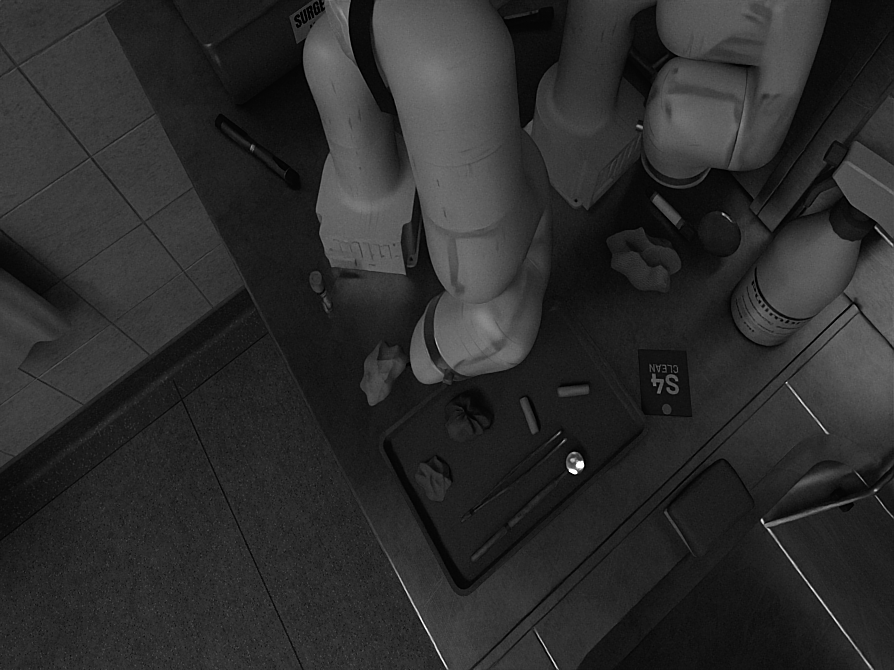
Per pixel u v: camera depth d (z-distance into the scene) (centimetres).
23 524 161.8
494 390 73.9
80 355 146.5
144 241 135.0
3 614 154.7
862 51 57.7
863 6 56.7
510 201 41.0
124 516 161.2
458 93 33.7
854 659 85.8
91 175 115.2
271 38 84.5
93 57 100.6
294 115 88.7
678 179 60.1
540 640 65.2
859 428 70.7
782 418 71.5
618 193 82.1
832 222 58.5
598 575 66.9
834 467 71.2
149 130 116.7
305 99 89.5
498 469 70.8
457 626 65.9
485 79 33.8
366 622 150.3
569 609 66.0
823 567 84.2
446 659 65.0
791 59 46.0
